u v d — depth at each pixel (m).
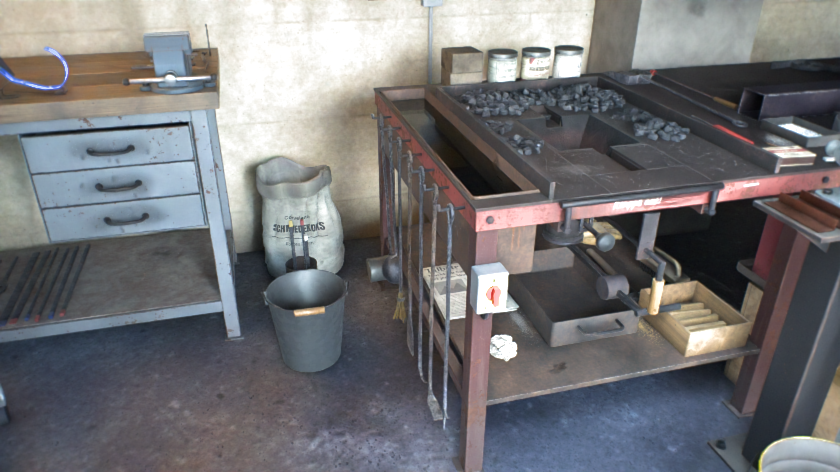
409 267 1.863
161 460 1.757
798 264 1.683
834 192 1.424
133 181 1.918
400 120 1.892
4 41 2.218
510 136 1.713
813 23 3.054
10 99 1.749
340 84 2.591
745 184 1.503
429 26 2.565
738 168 1.543
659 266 1.481
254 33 2.419
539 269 2.174
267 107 2.556
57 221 1.912
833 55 3.168
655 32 2.480
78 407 1.942
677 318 1.879
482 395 1.595
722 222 3.083
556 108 1.999
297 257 2.367
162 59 1.699
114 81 1.931
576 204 1.372
